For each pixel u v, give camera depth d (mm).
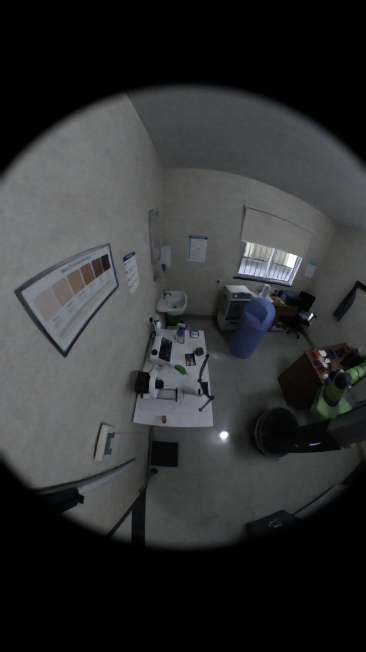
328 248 1440
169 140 441
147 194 745
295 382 1229
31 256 136
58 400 202
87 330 379
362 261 779
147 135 337
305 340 2250
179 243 1734
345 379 363
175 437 1059
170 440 1027
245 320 1584
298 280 2025
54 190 118
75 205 210
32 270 148
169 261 1701
